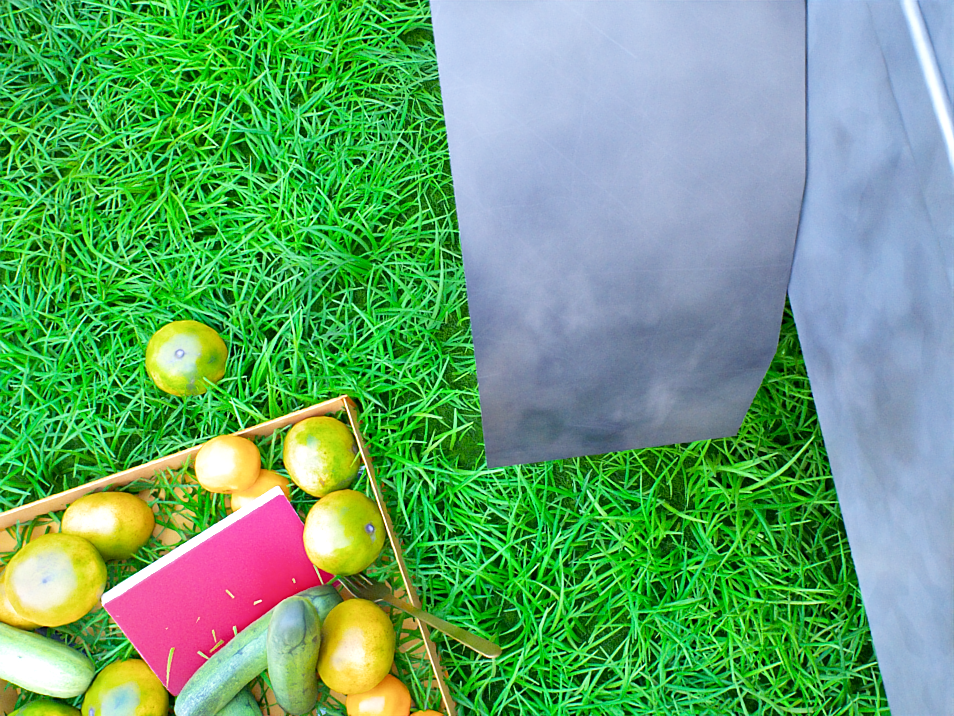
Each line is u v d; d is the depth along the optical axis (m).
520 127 0.361
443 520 0.764
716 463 0.803
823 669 0.737
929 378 0.300
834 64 0.339
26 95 0.865
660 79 0.359
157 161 0.876
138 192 0.858
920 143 0.277
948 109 0.264
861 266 0.339
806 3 0.356
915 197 0.294
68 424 0.825
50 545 0.677
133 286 0.843
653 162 0.369
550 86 0.357
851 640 0.757
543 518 0.798
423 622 0.742
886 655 0.363
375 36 0.914
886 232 0.316
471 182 0.367
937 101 0.266
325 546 0.710
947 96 0.266
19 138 0.891
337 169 0.883
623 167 0.369
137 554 0.768
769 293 0.413
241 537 0.730
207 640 0.725
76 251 0.823
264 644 0.701
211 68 0.900
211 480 0.718
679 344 0.427
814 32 0.352
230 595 0.730
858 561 0.378
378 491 0.763
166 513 0.790
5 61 0.920
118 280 0.845
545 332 0.414
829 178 0.356
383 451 0.802
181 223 0.876
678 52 0.356
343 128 0.894
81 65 0.909
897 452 0.330
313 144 0.889
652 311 0.413
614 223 0.380
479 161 0.364
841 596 0.760
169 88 0.899
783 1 0.352
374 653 0.673
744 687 0.730
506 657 0.743
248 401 0.821
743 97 0.363
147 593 0.701
